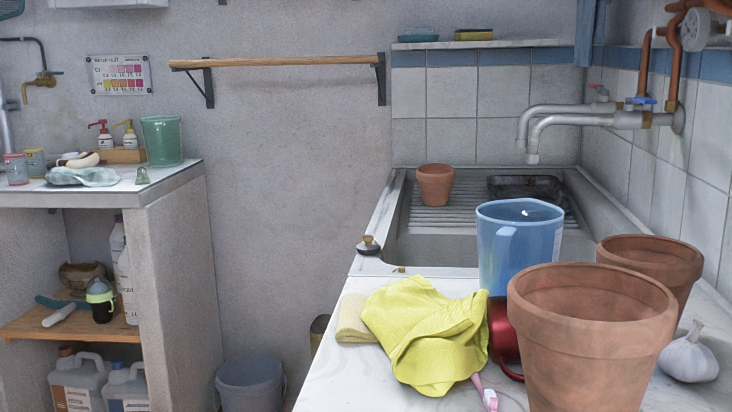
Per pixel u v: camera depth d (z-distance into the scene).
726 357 0.712
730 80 0.843
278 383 1.954
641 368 0.528
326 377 0.693
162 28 1.846
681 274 0.700
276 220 1.972
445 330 0.678
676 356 0.648
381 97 1.793
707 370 0.639
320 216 1.949
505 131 1.787
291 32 1.802
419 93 1.787
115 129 1.954
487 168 1.806
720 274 0.870
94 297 1.725
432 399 0.645
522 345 0.575
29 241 1.882
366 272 1.009
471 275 0.983
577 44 1.489
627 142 1.313
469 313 0.724
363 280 0.975
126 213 1.568
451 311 0.757
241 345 2.117
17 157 1.581
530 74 1.736
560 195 1.567
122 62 1.884
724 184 0.859
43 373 1.953
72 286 1.942
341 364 0.720
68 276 1.933
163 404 1.719
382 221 1.296
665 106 1.023
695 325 0.646
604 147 1.504
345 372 0.703
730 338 0.757
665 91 1.091
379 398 0.649
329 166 1.899
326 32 1.791
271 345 2.102
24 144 2.010
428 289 0.883
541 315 0.527
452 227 1.479
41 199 1.559
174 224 1.726
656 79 1.139
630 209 1.292
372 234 1.209
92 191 1.531
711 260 0.899
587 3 1.394
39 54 1.918
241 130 1.904
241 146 1.918
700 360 0.640
